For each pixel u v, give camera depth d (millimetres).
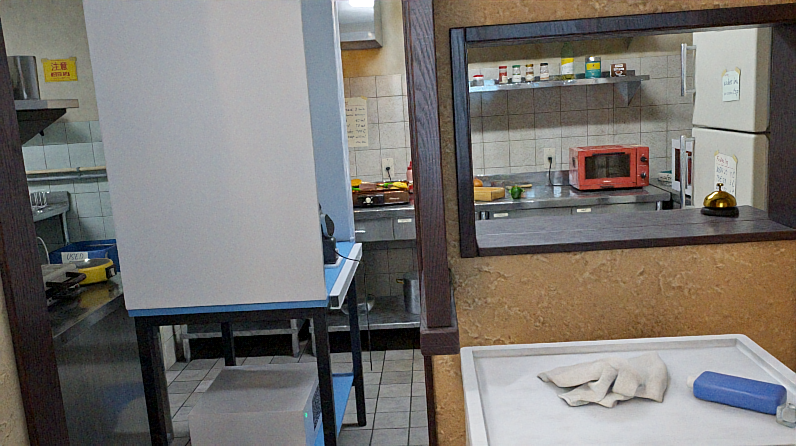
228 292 2080
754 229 1521
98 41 1962
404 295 3992
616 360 1160
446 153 1500
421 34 1066
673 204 3645
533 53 4071
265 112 1978
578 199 3613
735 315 1538
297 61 1948
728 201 1686
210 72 1964
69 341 2020
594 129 4131
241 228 2043
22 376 1625
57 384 1758
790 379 1139
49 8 4143
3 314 1596
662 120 4105
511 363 1316
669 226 1610
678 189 3532
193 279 2078
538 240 1556
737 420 1043
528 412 1113
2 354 1586
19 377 1626
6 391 1593
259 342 4165
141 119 1997
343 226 2903
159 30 1949
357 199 3772
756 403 1057
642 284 1534
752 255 1512
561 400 1148
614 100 4096
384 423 3025
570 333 1561
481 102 4133
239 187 2021
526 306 1554
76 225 4377
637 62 4051
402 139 4191
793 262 1511
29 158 4311
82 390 2077
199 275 2075
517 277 1543
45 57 4197
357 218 3683
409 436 2898
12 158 1624
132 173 2027
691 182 3133
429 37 1066
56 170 4281
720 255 1515
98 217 4362
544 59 4074
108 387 2238
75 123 4259
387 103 4156
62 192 4317
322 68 2789
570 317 1555
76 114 4253
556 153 4167
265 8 1926
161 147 2009
